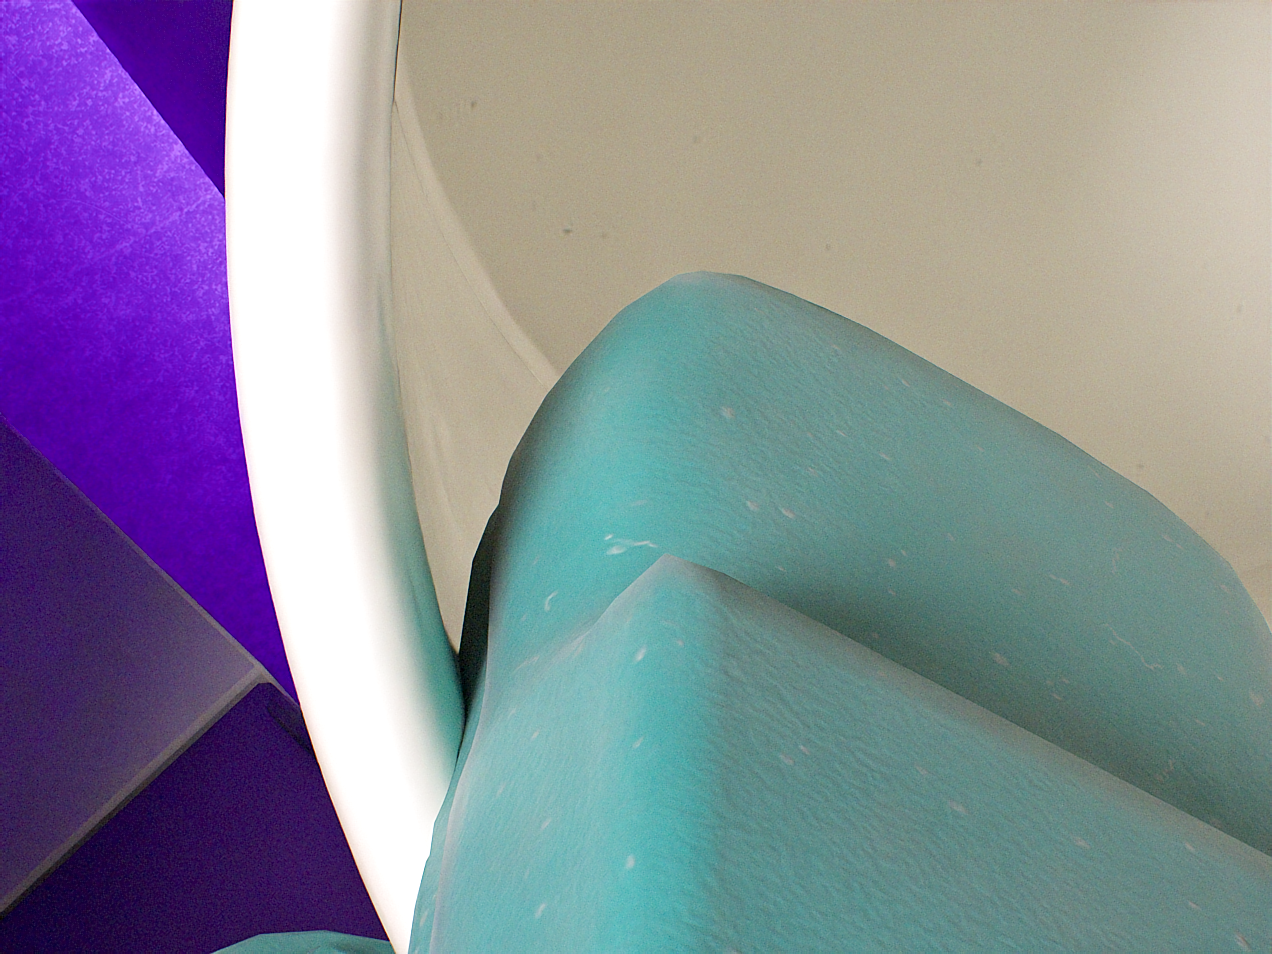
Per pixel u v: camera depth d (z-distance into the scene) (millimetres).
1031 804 74
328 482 81
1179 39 228
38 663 956
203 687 904
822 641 75
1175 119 229
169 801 874
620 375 91
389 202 82
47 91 1289
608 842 66
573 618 81
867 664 75
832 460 91
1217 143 230
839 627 84
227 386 1399
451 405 146
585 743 71
